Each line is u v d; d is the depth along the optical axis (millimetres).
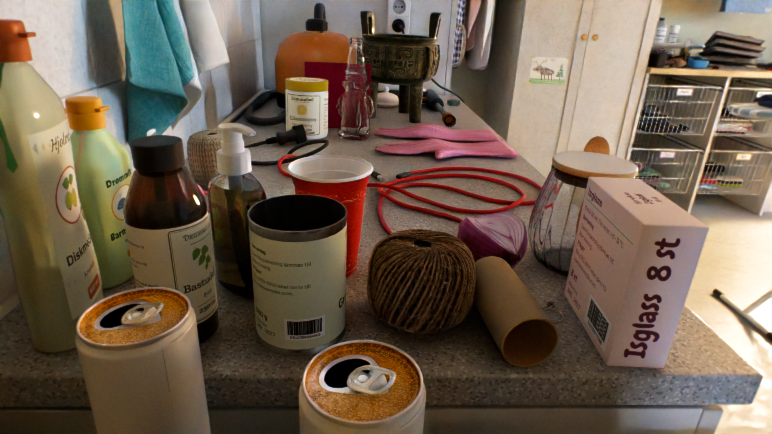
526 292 395
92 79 549
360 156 892
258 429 375
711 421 396
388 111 1296
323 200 401
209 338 393
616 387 375
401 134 1021
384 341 398
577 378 370
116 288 455
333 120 1085
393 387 219
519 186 771
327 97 981
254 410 368
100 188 421
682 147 3248
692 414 389
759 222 3106
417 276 379
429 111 1318
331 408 206
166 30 602
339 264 370
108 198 431
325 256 354
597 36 2716
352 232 467
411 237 417
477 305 418
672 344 409
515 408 379
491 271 424
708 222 3072
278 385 359
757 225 3058
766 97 1752
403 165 851
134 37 563
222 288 462
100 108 416
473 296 428
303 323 367
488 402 375
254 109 1213
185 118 848
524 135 2957
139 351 238
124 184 450
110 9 586
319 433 202
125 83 613
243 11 1258
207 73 967
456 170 836
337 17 1485
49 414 360
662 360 377
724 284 2350
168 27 602
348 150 927
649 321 364
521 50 2757
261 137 991
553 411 381
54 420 363
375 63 1108
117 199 443
